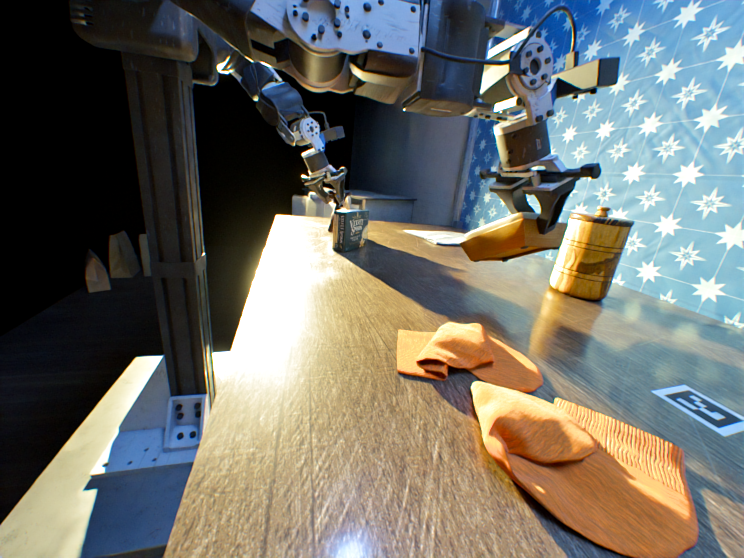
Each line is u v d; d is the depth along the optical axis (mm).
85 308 1800
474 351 281
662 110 545
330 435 191
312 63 264
